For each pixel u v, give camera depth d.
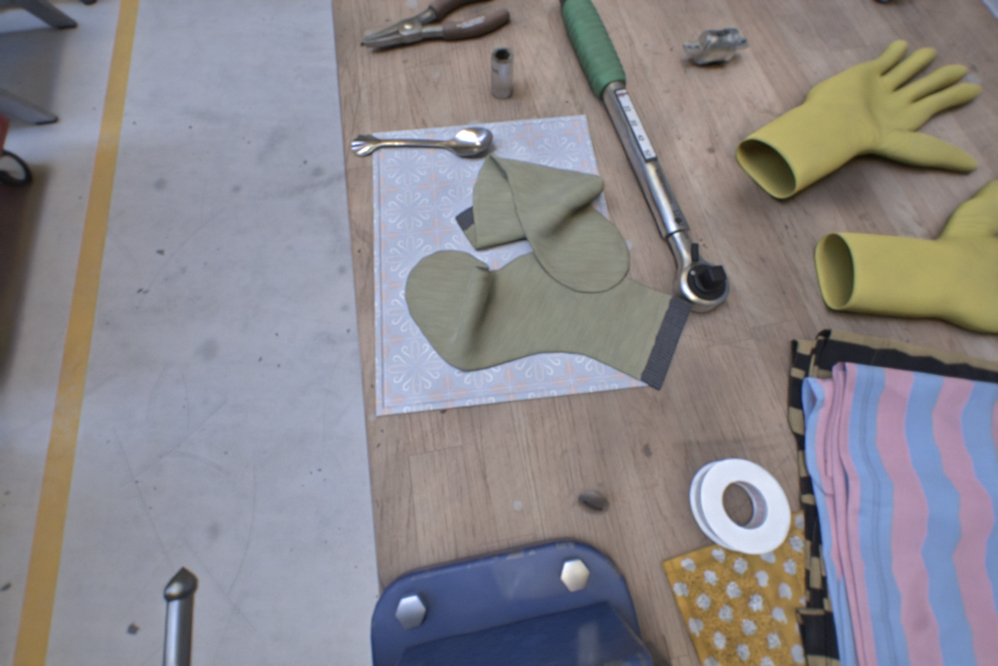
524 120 0.397
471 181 0.374
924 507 0.264
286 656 0.986
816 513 0.280
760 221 0.363
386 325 0.328
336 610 1.017
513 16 0.447
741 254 0.352
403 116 0.401
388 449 0.299
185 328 1.257
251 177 1.441
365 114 0.401
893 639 0.246
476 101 0.407
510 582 0.255
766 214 0.365
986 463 0.276
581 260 0.343
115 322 1.263
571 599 0.253
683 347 0.325
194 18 1.700
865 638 0.246
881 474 0.274
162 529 1.076
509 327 0.325
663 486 0.291
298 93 1.568
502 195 0.364
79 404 1.181
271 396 1.190
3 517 1.084
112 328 1.257
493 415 0.307
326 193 1.419
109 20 1.695
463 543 0.279
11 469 1.123
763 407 0.309
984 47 0.433
